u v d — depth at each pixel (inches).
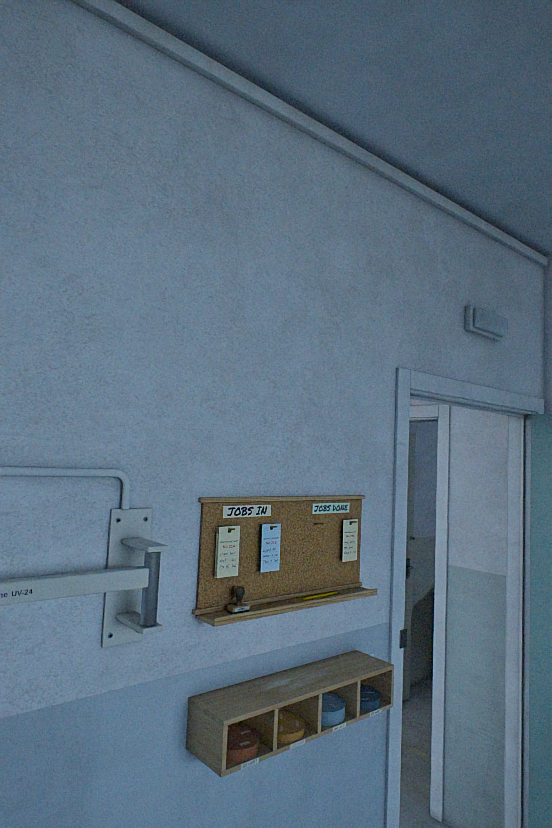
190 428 54.47
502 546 108.28
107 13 49.36
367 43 54.62
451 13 50.52
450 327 85.06
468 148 71.93
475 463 114.17
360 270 71.86
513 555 102.60
